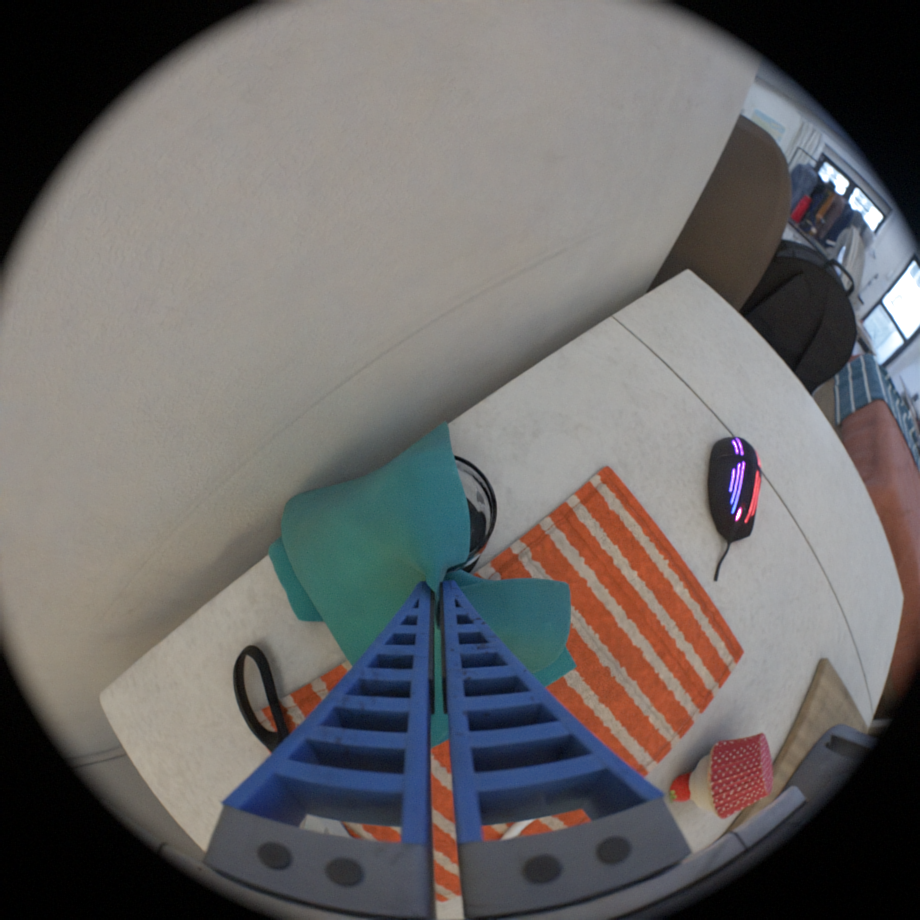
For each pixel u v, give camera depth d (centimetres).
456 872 10.2
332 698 5.0
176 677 14.1
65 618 9.2
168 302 7.6
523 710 5.1
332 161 7.9
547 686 17.0
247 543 22.8
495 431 24.0
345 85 5.5
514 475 22.7
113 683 12.1
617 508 22.1
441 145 9.7
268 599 17.7
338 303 13.6
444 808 13.0
